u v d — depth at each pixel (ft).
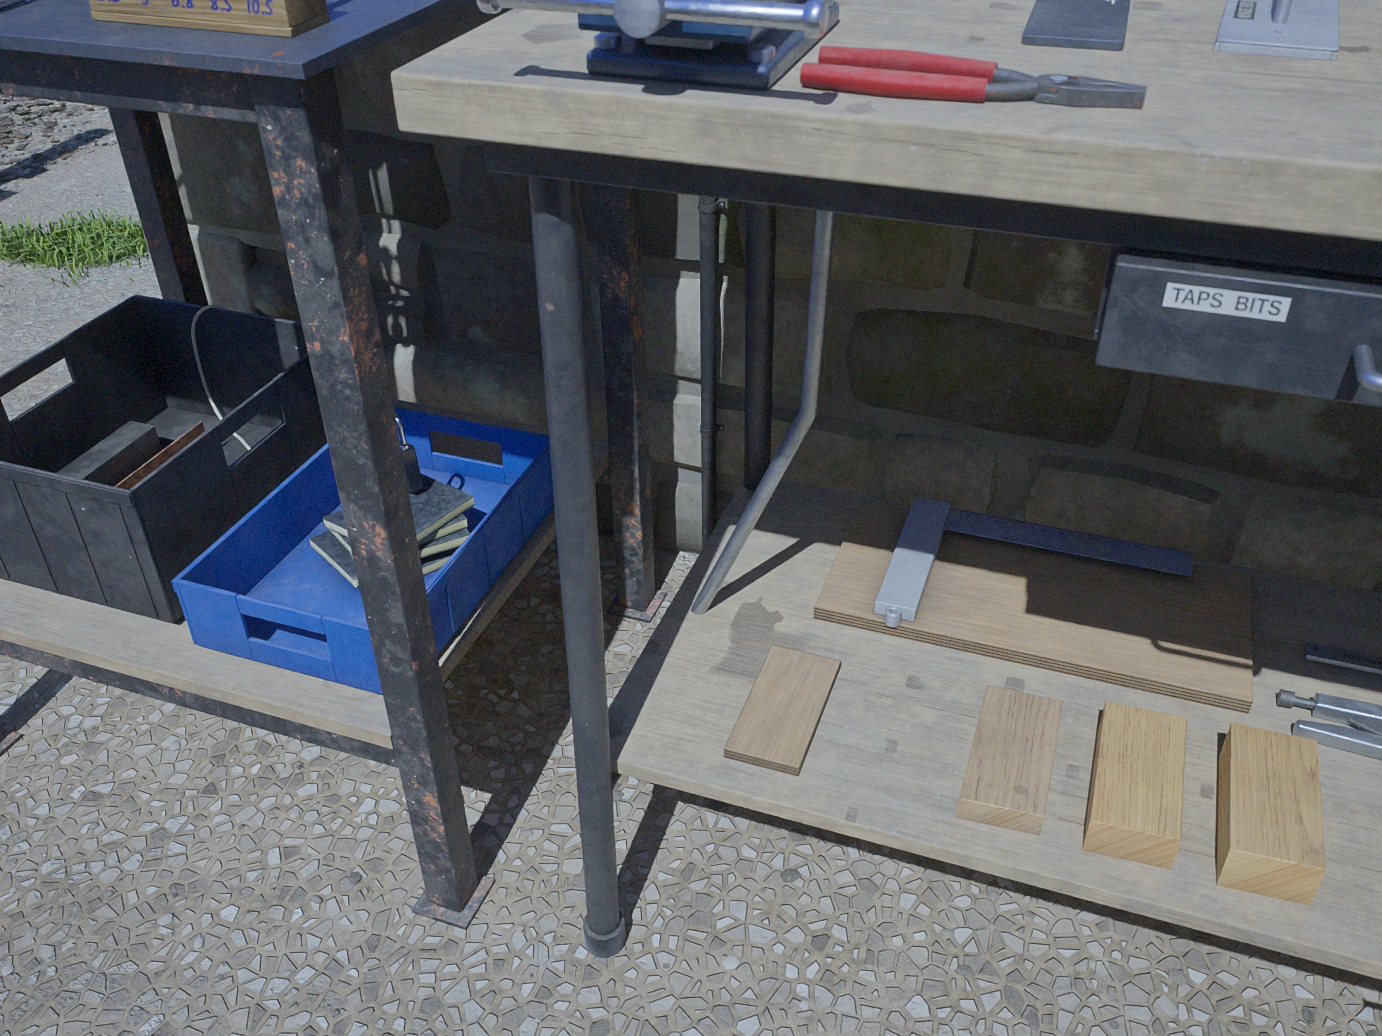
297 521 4.400
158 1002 3.890
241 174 5.356
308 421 4.596
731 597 4.251
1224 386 4.377
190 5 2.608
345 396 2.966
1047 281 4.386
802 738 3.645
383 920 4.128
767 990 3.892
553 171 2.463
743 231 4.748
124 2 2.663
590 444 2.947
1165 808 3.297
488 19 4.566
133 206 9.501
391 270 5.393
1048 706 3.679
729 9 2.003
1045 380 4.593
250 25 2.586
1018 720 3.633
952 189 2.101
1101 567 4.261
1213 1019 3.787
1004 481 4.961
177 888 4.247
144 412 5.127
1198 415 4.469
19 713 4.963
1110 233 2.147
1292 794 3.300
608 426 4.877
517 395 5.537
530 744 4.780
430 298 5.463
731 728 3.738
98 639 4.083
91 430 4.871
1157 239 2.125
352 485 3.132
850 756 3.637
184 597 3.884
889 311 4.709
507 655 5.204
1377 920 3.146
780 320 4.863
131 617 4.173
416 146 5.020
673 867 4.288
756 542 4.509
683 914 4.129
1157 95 2.158
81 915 4.162
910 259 4.511
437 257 5.289
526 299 5.231
